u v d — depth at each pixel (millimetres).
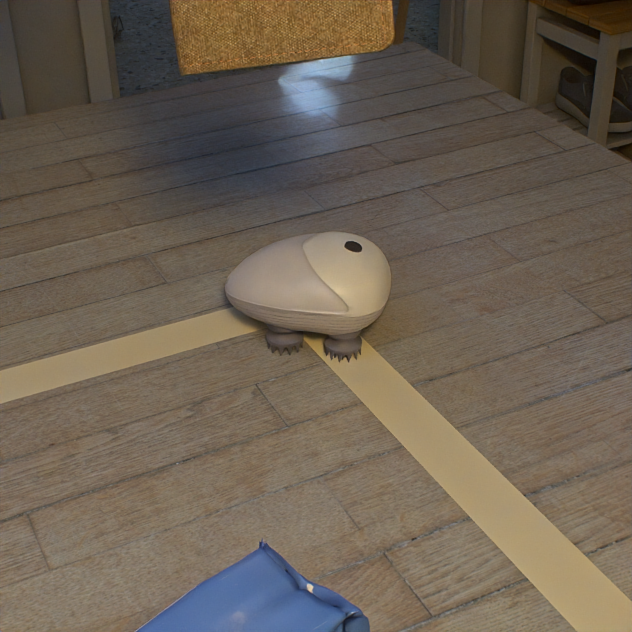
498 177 989
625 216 920
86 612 566
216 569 589
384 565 589
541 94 3000
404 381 729
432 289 828
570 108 2884
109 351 767
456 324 787
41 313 811
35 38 2283
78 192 982
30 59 2299
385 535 608
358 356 755
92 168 1024
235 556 597
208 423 696
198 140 1074
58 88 2358
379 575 583
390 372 738
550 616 557
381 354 757
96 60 2352
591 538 603
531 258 864
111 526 619
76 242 903
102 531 616
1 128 1110
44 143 1076
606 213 926
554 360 746
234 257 876
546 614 558
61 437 688
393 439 679
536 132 1072
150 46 3876
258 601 425
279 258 737
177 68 3681
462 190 968
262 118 1117
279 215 936
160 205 956
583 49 2660
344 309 717
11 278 856
